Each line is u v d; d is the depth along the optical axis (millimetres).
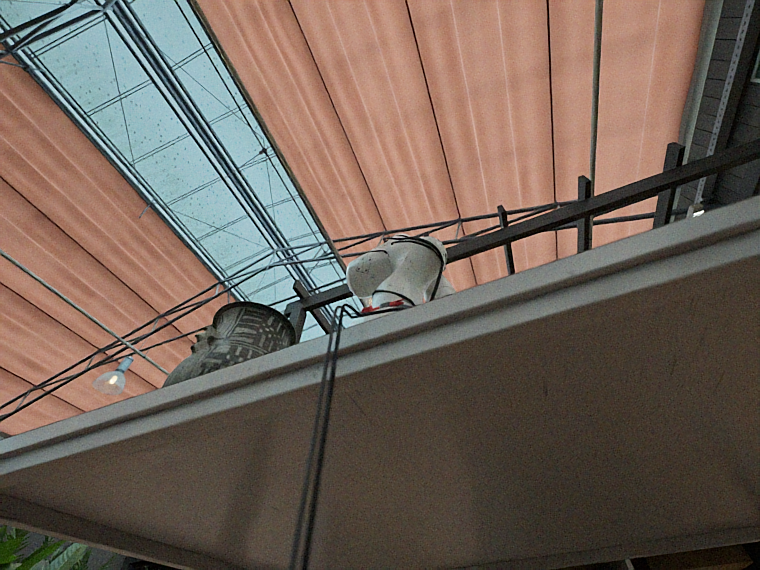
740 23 2467
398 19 3364
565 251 4657
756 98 2510
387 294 608
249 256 6808
